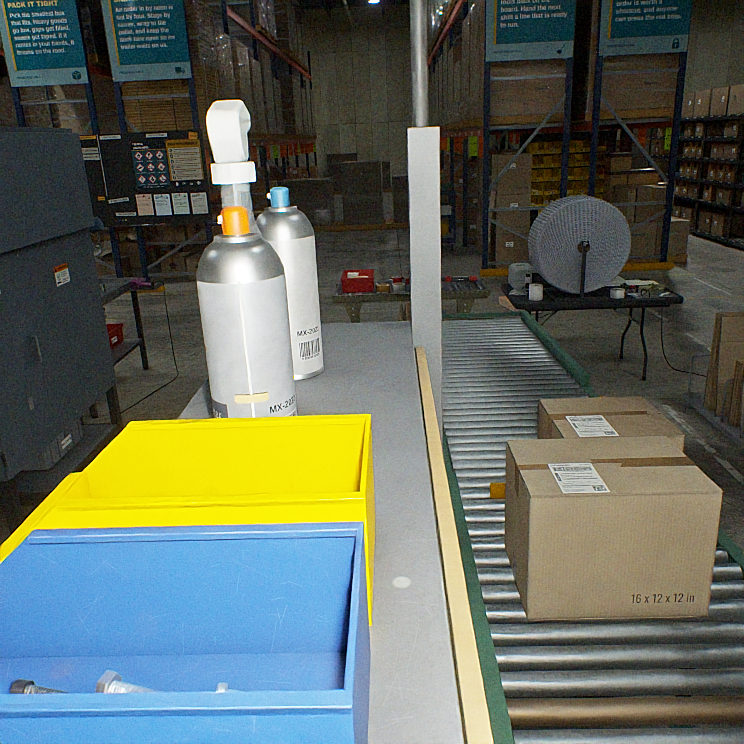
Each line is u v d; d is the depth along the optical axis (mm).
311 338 705
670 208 8982
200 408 646
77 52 8675
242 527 302
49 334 3319
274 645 324
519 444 1726
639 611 1534
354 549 305
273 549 306
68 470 3547
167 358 6223
